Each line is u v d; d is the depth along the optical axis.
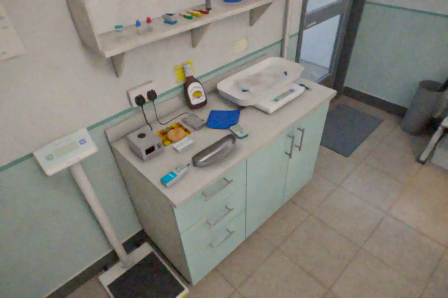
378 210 2.144
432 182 2.327
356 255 1.884
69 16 1.082
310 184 2.364
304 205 2.206
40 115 1.173
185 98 1.646
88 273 1.790
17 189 1.247
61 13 1.060
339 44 2.907
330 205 2.196
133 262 1.847
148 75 1.443
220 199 1.416
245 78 1.743
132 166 1.330
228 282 1.785
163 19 1.297
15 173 1.210
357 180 2.376
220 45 1.687
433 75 2.624
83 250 1.681
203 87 1.611
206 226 1.444
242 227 1.766
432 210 2.124
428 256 1.859
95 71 1.247
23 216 1.323
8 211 1.263
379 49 2.853
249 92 1.626
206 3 1.357
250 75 1.771
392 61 2.819
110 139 1.423
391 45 2.756
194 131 1.481
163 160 1.325
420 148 2.639
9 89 1.056
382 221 2.071
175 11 1.382
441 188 2.277
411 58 2.686
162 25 1.234
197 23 1.258
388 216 2.101
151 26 1.174
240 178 1.459
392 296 1.683
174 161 1.317
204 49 1.617
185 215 1.266
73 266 1.684
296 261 1.870
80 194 1.487
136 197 1.604
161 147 1.345
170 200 1.150
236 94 1.615
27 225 1.358
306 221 2.097
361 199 2.227
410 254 1.874
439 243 1.925
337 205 2.193
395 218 2.086
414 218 2.079
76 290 1.779
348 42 2.924
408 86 2.824
